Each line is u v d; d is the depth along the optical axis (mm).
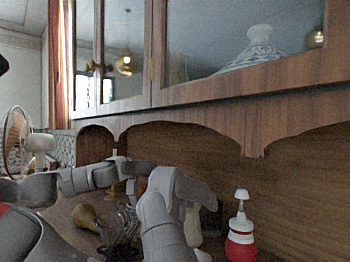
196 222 617
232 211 698
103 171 504
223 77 345
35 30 4007
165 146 987
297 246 546
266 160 608
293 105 283
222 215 730
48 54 2221
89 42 912
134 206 621
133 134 1233
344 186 472
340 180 477
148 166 623
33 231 200
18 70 4085
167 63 477
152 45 510
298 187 543
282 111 294
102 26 787
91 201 1002
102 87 792
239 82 321
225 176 719
